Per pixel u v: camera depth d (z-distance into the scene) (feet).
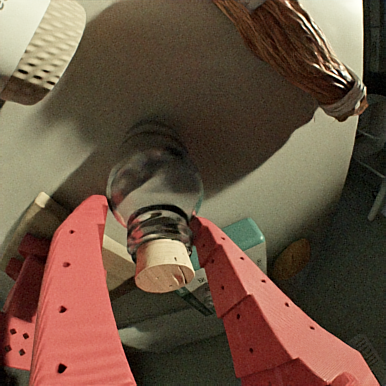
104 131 0.366
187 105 0.381
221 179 0.510
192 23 0.286
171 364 1.494
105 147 0.386
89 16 0.231
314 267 1.993
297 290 1.404
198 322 1.099
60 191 0.410
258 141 0.471
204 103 0.387
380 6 1.715
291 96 0.418
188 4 0.262
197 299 0.625
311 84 0.332
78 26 0.166
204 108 0.393
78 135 0.353
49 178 0.383
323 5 0.285
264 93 0.401
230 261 0.174
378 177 1.815
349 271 1.763
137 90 0.339
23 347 0.185
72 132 0.346
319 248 0.987
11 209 0.390
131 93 0.339
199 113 0.397
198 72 0.346
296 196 0.636
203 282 0.553
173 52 0.313
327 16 0.303
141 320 0.940
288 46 0.263
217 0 0.253
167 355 1.586
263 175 0.539
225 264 0.178
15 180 0.355
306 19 0.229
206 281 0.554
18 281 0.266
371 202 2.400
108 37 0.265
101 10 0.231
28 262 0.313
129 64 0.306
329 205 0.743
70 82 0.290
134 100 0.348
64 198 0.423
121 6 0.237
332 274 1.829
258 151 0.488
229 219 0.608
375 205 1.546
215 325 1.253
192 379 1.330
